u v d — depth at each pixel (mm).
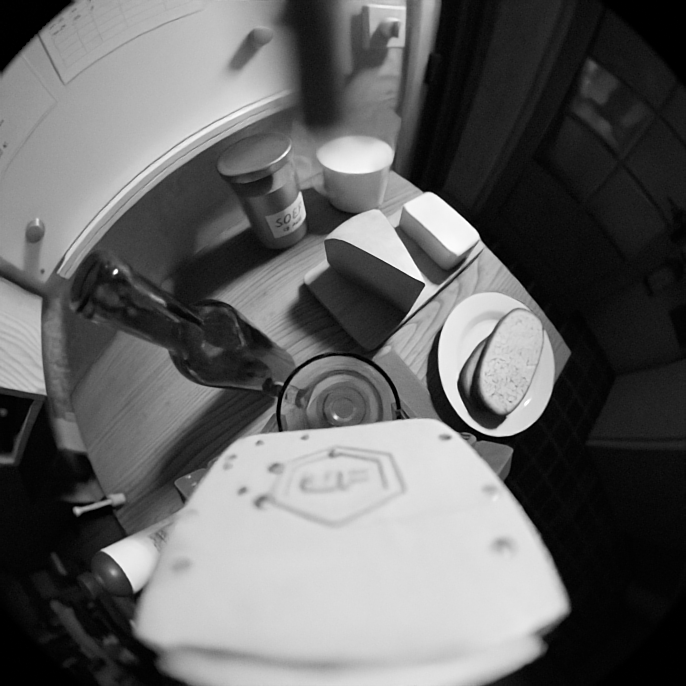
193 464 274
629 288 702
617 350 948
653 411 506
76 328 258
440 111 760
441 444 78
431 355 296
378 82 266
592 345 1095
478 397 246
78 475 393
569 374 1069
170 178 230
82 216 157
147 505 257
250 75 162
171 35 63
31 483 189
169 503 259
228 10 66
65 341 249
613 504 700
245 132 246
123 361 317
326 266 315
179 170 230
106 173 147
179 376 305
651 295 516
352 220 243
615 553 582
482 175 1079
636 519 453
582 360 1080
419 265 309
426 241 293
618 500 651
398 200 359
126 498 258
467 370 262
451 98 699
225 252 351
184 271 348
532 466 967
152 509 255
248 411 290
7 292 100
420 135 862
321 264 316
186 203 280
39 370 133
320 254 338
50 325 206
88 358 315
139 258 284
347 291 305
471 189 1225
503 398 238
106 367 316
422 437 86
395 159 487
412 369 293
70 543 501
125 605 238
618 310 840
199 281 341
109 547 106
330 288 307
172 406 295
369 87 270
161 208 255
